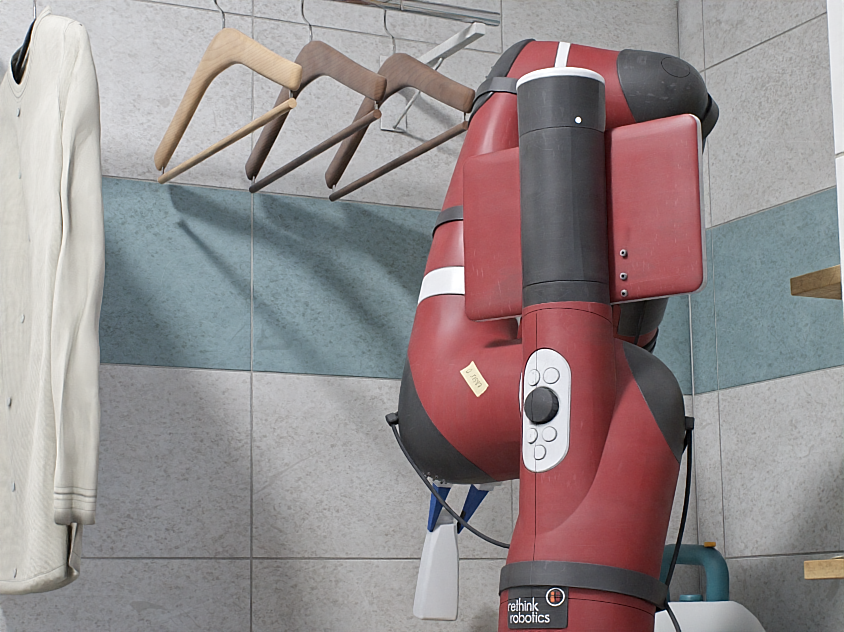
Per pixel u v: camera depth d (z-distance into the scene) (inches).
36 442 73.03
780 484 99.30
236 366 94.15
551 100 63.17
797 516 97.81
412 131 101.27
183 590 90.91
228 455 93.16
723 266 105.37
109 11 94.02
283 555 93.68
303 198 97.48
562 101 63.09
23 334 78.46
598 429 61.02
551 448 60.76
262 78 97.49
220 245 94.81
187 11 96.07
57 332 71.17
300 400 95.51
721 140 106.37
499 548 99.61
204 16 96.48
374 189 99.57
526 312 62.81
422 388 67.85
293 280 96.43
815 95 98.77
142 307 92.29
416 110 101.60
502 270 66.03
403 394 68.90
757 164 103.07
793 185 99.99
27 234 80.22
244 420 93.87
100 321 91.14
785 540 98.59
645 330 83.39
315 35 99.40
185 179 94.49
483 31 92.00
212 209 94.93
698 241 61.47
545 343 61.81
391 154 100.41
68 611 88.06
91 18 93.50
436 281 70.75
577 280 62.12
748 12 104.79
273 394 94.86
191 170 94.73
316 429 95.67
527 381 62.13
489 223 66.66
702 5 109.12
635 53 75.01
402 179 100.48
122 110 93.48
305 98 98.49
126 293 92.01
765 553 100.09
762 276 101.97
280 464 94.41
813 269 97.95
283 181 97.09
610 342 62.47
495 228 66.45
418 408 67.70
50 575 71.98
